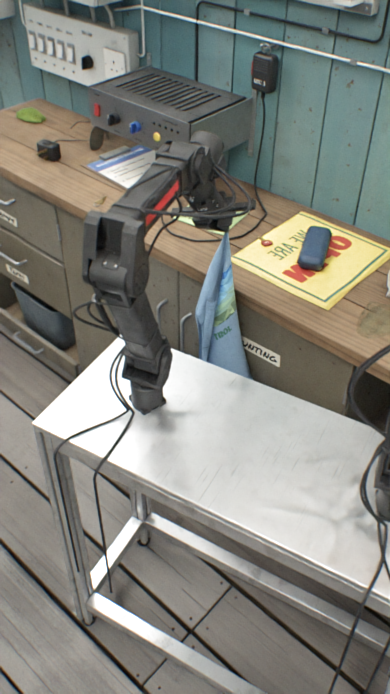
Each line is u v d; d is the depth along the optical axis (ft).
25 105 7.269
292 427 3.900
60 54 6.554
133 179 5.893
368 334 4.260
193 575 5.946
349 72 4.699
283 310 4.449
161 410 3.999
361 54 4.570
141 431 3.868
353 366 4.279
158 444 3.792
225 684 4.796
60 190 5.747
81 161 6.194
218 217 3.126
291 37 4.882
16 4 6.932
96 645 5.458
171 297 5.315
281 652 5.419
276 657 5.388
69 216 5.785
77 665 5.328
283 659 5.376
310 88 4.984
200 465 3.677
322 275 4.756
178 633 5.535
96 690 5.181
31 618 5.626
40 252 6.519
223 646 5.453
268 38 5.021
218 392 4.121
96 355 6.761
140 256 3.029
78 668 5.310
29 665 5.325
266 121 5.423
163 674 5.279
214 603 5.748
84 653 5.402
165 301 5.352
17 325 7.815
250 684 4.798
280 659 5.375
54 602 5.740
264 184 5.777
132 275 3.009
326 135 5.091
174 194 3.350
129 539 5.715
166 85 5.631
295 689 5.198
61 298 6.673
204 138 3.709
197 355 5.469
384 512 3.378
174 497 3.560
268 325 4.655
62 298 6.658
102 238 3.124
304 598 5.310
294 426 3.906
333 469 3.662
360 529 3.366
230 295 4.539
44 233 6.250
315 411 4.001
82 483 6.722
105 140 6.565
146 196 3.140
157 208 3.201
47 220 6.088
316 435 3.853
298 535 3.337
